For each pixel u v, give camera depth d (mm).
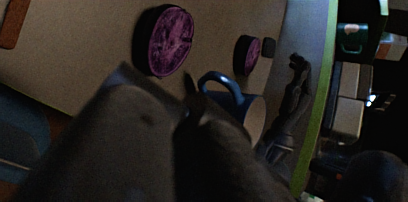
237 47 447
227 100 292
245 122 318
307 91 329
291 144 309
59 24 198
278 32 673
